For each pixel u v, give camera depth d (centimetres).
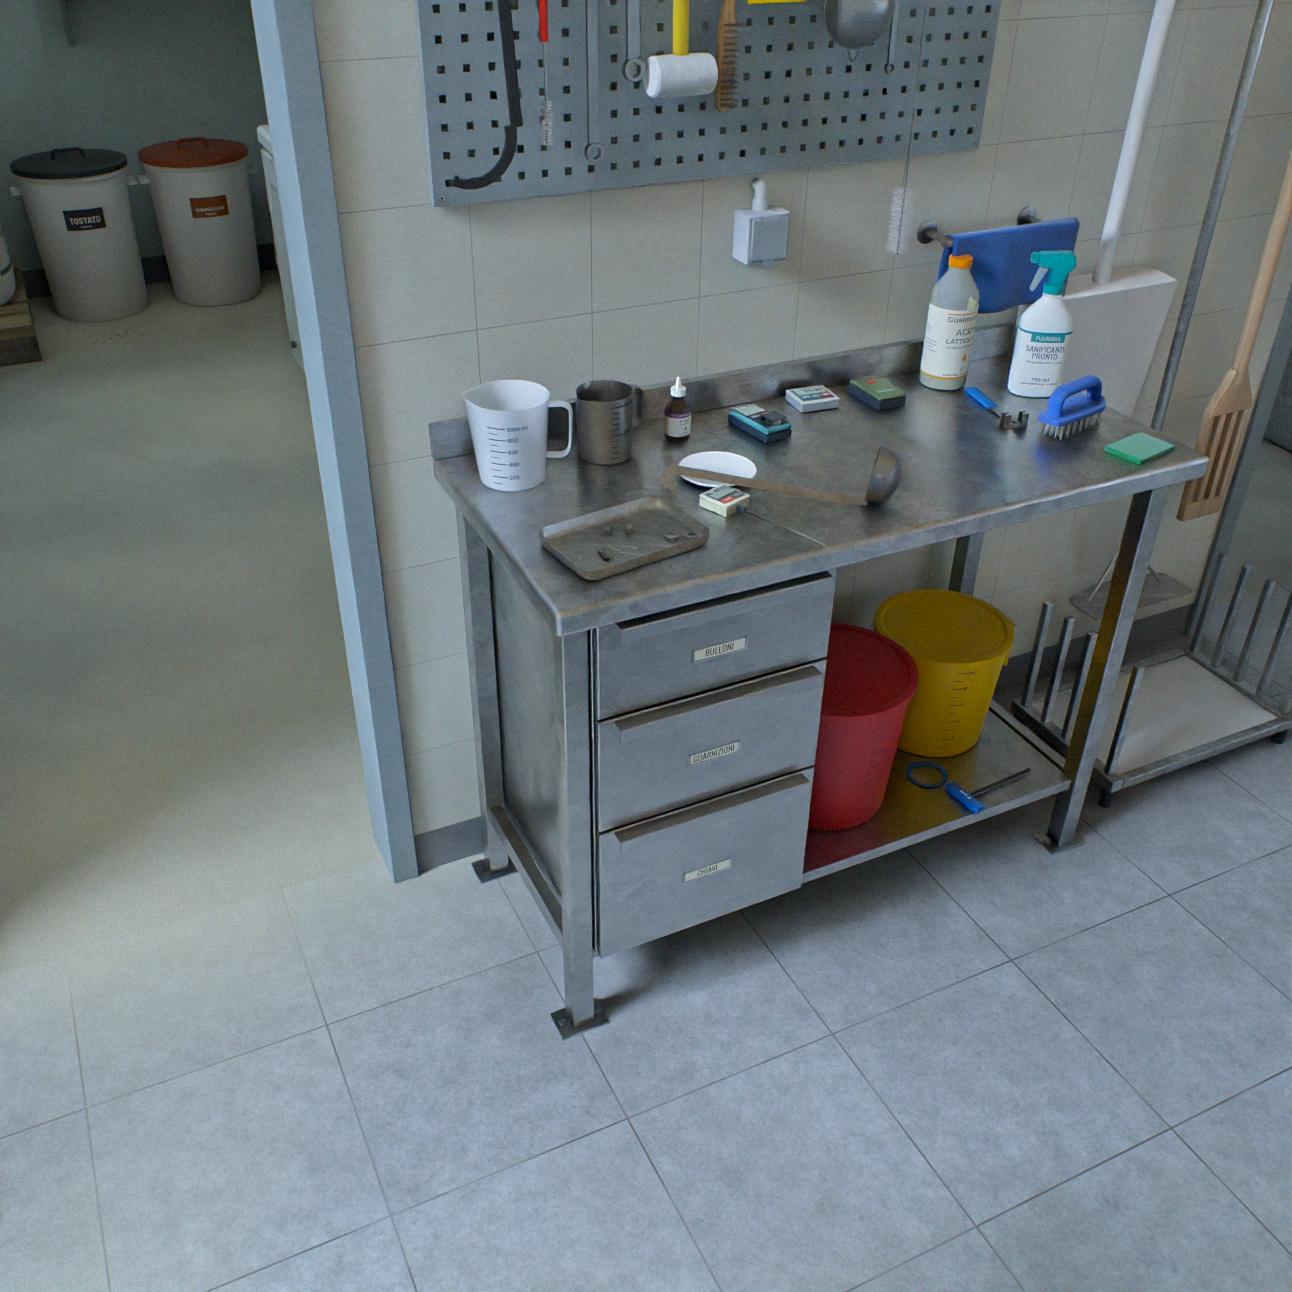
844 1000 225.9
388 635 218.4
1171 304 263.6
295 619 330.3
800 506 191.9
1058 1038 219.4
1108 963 234.0
